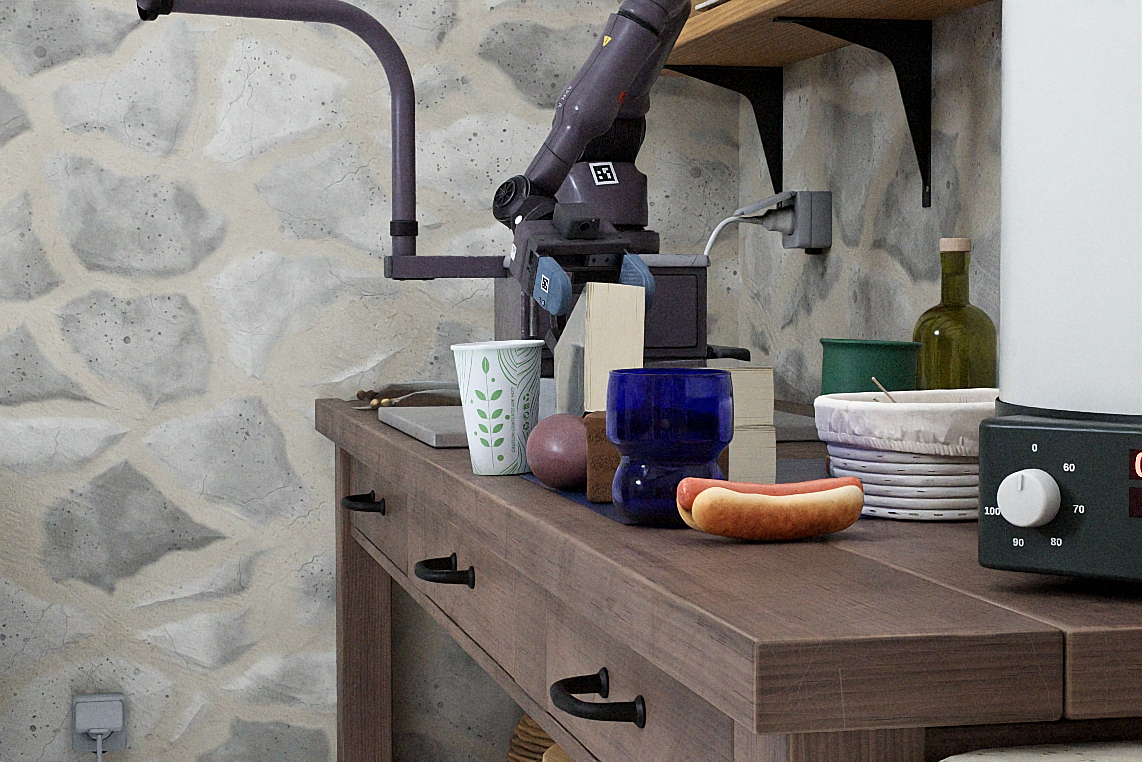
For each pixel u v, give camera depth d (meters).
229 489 3.022
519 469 1.827
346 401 2.948
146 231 2.981
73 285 2.964
